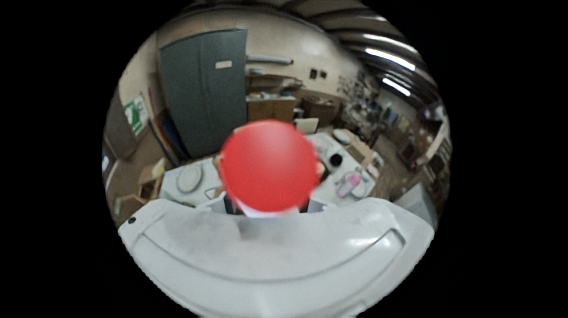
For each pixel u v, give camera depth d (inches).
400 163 89.08
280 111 74.50
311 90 87.47
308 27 35.31
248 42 37.95
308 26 34.45
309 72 71.65
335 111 125.13
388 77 58.70
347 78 88.41
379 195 51.63
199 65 26.42
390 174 69.00
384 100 131.10
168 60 13.71
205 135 54.70
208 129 53.47
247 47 40.75
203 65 27.59
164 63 13.23
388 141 143.12
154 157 28.81
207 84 35.89
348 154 34.69
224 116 53.46
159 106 31.18
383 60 31.39
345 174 26.29
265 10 18.09
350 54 60.90
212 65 30.01
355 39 32.14
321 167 24.90
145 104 16.22
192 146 53.90
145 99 16.58
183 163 57.64
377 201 2.01
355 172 28.23
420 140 64.87
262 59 48.89
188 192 18.35
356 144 41.62
